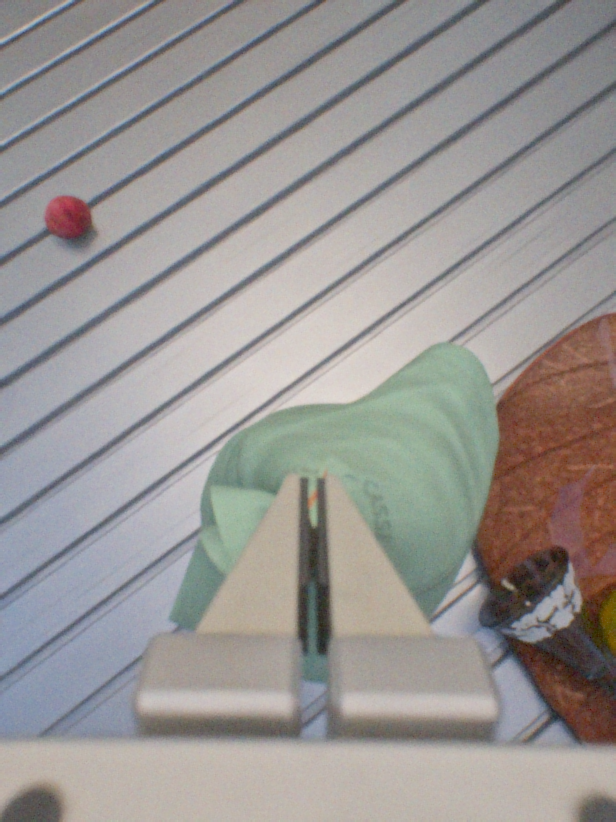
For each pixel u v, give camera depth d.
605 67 0.553
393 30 0.573
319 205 0.528
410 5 0.580
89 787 0.060
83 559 0.457
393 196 0.528
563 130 0.539
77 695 0.432
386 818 0.058
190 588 0.195
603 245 0.508
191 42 0.578
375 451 0.164
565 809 0.059
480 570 0.455
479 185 0.541
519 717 0.418
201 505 0.344
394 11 0.579
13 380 0.509
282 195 0.540
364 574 0.098
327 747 0.064
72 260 0.523
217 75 0.567
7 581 0.455
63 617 0.446
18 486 0.473
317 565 0.109
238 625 0.087
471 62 0.563
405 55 0.577
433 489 0.170
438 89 0.564
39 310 0.512
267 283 0.510
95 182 0.542
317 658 0.198
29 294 0.516
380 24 0.575
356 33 0.585
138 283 0.515
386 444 0.173
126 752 0.063
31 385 0.494
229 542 0.143
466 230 0.516
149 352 0.511
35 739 0.066
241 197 0.533
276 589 0.095
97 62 0.576
